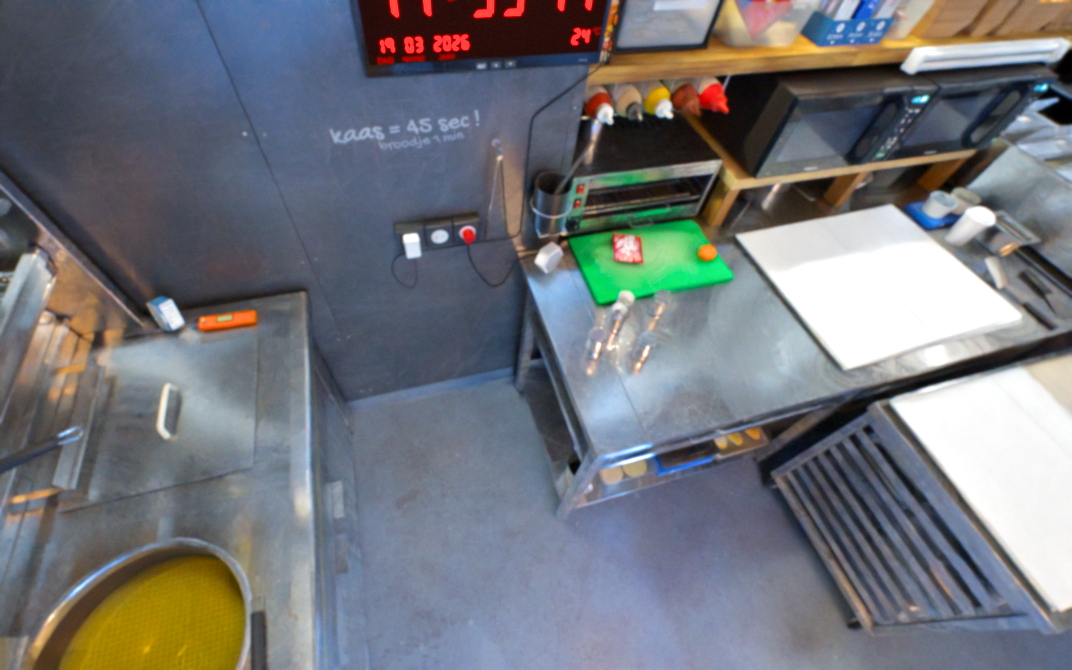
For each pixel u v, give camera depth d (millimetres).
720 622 1780
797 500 1937
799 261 1671
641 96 1317
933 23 1427
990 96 1577
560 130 1274
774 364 1413
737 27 1426
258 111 1018
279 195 1193
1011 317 1582
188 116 987
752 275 1635
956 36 1514
